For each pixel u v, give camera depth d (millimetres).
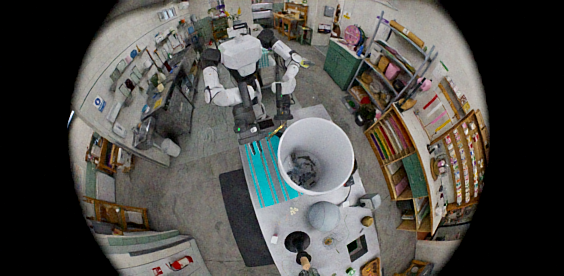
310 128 554
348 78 1976
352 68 1744
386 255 813
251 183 722
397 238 926
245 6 2041
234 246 1141
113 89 411
